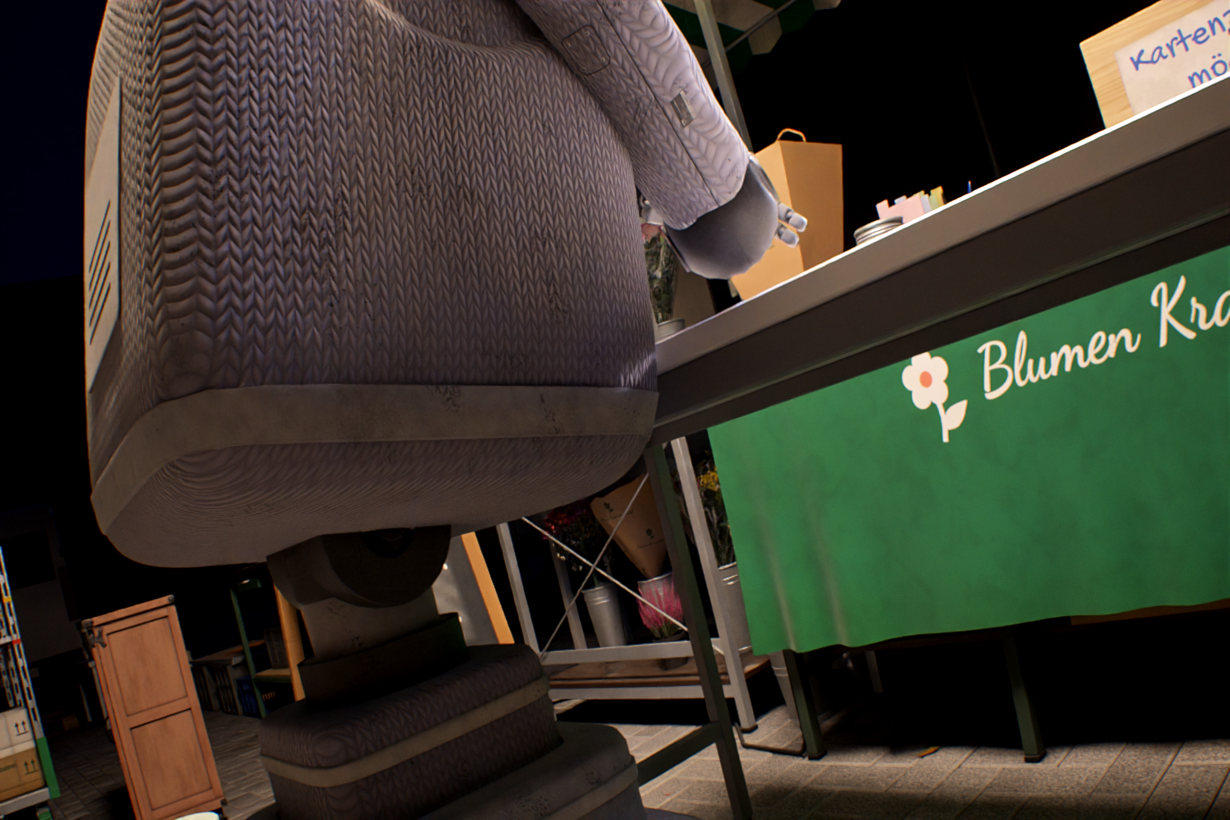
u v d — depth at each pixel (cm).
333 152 51.0
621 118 64.3
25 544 1132.7
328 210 50.2
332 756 57.0
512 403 55.5
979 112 625.6
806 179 188.3
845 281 56.0
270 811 70.2
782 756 216.4
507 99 59.2
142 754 294.4
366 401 49.8
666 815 70.2
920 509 171.3
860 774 189.2
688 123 64.7
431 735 60.1
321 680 63.4
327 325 49.0
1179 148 39.9
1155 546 137.2
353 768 56.8
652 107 63.4
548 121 60.9
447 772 60.4
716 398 68.0
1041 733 175.2
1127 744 156.2
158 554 65.1
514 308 56.5
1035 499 152.9
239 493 48.2
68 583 1160.0
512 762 63.5
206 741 305.8
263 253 47.6
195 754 303.7
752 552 206.2
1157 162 41.0
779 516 197.9
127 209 51.9
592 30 60.1
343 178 51.1
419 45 55.8
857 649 203.3
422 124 54.9
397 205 52.9
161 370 46.6
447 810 58.4
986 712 197.6
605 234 62.2
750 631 206.9
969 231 48.8
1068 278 112.9
